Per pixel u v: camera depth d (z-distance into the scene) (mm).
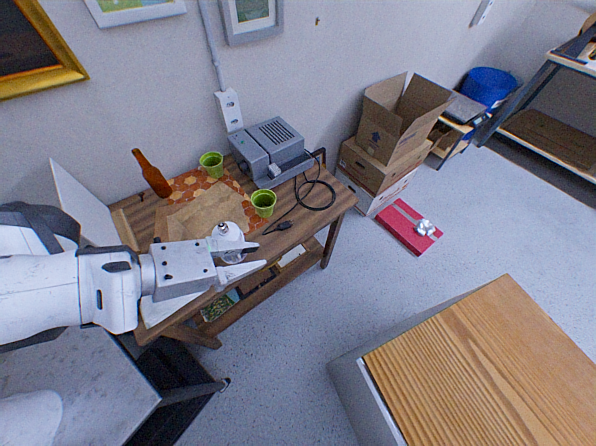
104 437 542
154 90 770
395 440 579
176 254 330
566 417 596
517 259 1717
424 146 1635
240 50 849
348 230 1803
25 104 613
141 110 786
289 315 1445
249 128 1013
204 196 950
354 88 1379
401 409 594
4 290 209
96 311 249
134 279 239
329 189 1000
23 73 565
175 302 714
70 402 574
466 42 1823
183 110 869
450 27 1555
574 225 1908
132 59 683
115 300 227
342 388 1034
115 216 866
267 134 995
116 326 231
